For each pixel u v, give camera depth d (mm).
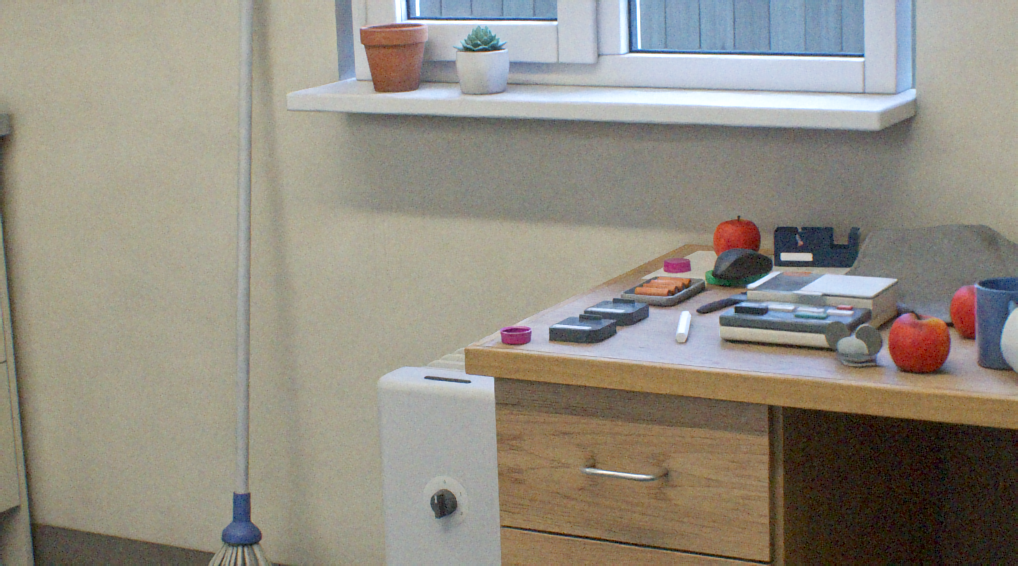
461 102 3173
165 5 3610
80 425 3913
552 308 2814
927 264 2889
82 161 3775
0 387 3904
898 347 2400
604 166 3260
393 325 3517
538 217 3337
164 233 3716
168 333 3760
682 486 2532
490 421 2889
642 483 2559
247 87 3484
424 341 3493
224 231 3650
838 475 2665
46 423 3955
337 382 3599
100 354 3851
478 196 3383
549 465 2619
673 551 2560
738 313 2585
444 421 2926
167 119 3659
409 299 3490
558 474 2615
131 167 3722
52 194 3826
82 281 3835
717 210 3182
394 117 3429
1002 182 2955
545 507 2635
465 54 3187
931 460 3031
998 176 2956
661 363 2501
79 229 3812
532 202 3336
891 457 2858
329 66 3470
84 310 3847
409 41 3244
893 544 2896
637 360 2522
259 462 3720
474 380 2927
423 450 2954
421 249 3458
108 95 3713
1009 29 2904
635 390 2514
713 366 2477
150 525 3880
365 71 3441
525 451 2632
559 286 3345
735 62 3119
